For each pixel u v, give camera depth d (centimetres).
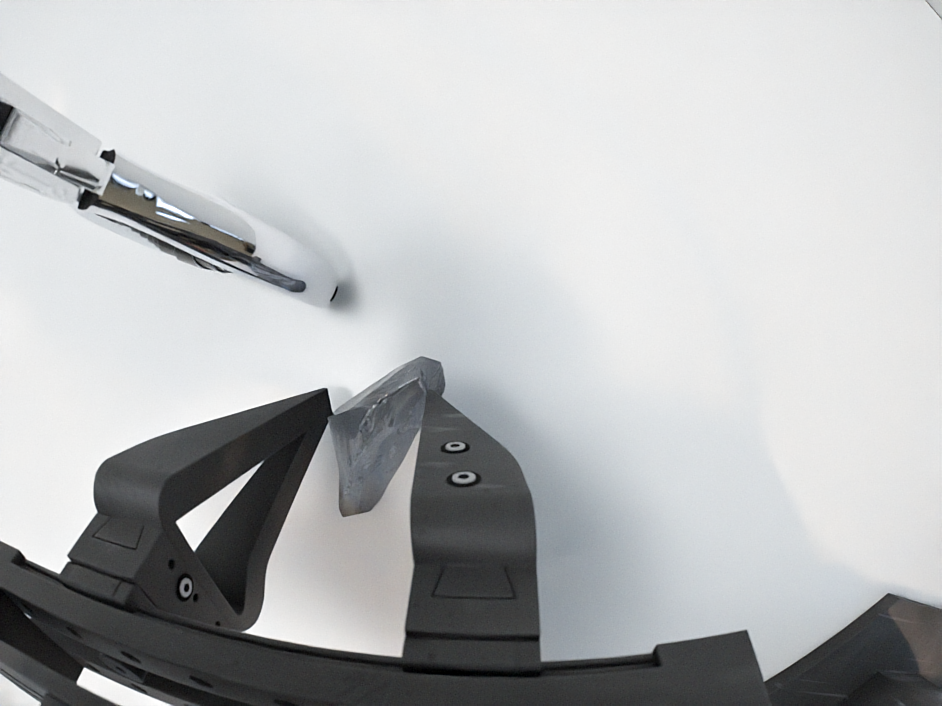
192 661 5.0
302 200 16.3
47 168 5.9
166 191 8.5
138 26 17.5
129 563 6.2
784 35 16.4
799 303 15.6
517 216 16.0
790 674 13.9
